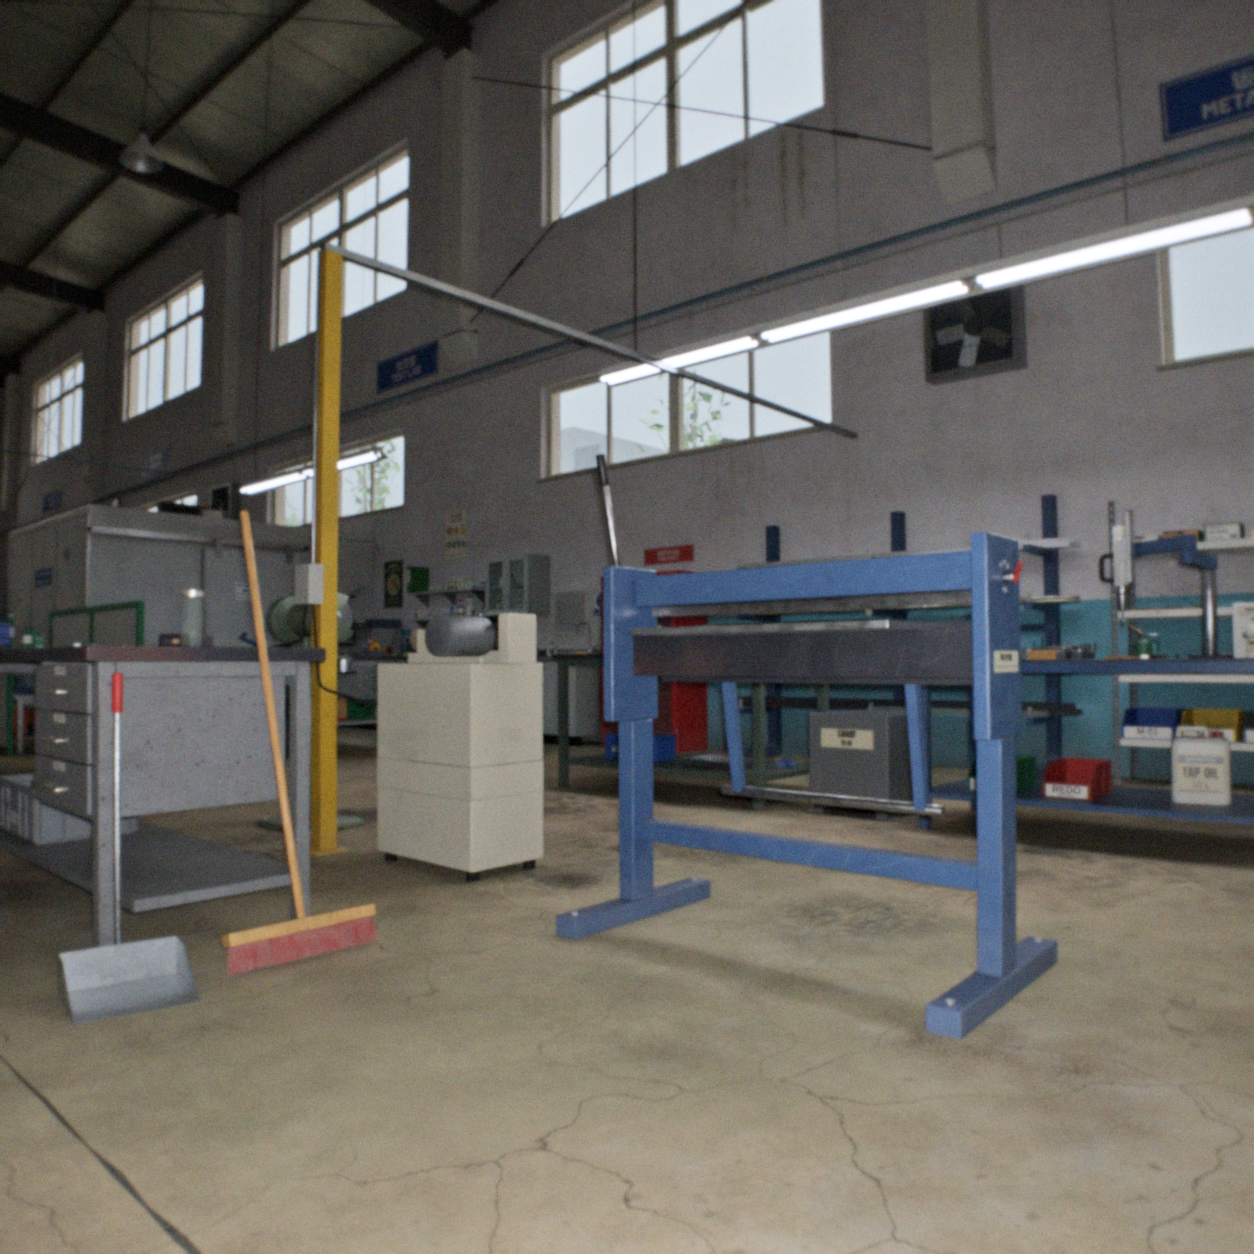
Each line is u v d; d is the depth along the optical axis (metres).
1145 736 5.729
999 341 6.805
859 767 4.801
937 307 7.207
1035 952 2.350
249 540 2.789
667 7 9.228
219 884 2.666
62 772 2.574
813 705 7.470
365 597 12.106
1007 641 2.232
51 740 2.533
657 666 2.917
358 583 12.034
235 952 2.374
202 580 10.489
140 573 10.001
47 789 2.554
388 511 12.003
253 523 10.988
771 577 2.657
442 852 3.533
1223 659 3.611
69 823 3.277
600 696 9.148
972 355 6.963
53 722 2.632
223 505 14.872
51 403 21.661
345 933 2.644
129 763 2.520
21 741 7.979
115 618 6.210
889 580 2.418
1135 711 6.082
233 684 2.749
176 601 10.287
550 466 10.196
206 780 2.679
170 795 2.601
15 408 22.931
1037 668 4.125
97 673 2.428
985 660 2.145
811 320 5.051
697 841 2.792
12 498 22.856
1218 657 4.047
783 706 7.654
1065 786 4.148
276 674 2.802
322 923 2.561
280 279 14.323
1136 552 4.144
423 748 3.624
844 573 2.504
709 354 5.648
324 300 4.047
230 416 14.840
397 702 3.744
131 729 2.527
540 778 3.685
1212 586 4.117
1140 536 5.829
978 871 2.211
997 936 2.176
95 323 18.857
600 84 9.832
